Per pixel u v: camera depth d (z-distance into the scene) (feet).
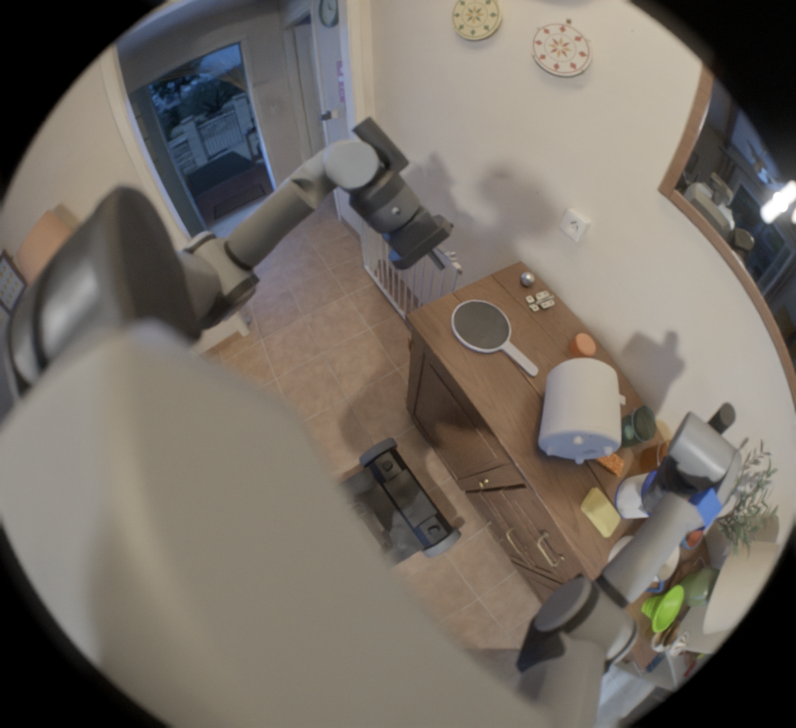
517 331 2.198
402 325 5.637
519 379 1.993
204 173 12.008
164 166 4.443
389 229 1.211
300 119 6.097
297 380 5.073
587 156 1.306
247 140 8.356
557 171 1.645
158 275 0.346
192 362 0.201
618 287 1.735
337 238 7.058
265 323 5.716
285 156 7.130
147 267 0.305
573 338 2.174
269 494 0.169
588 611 0.440
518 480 1.867
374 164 0.888
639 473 1.560
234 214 8.244
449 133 2.359
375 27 1.602
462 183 2.748
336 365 5.220
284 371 5.162
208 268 0.894
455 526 3.585
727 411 0.480
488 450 2.183
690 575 0.786
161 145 3.838
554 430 1.417
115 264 0.214
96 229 0.178
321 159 1.039
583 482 1.593
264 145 6.307
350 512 0.215
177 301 0.412
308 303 5.947
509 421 1.842
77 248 0.170
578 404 1.357
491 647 2.668
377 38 1.780
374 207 1.098
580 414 1.316
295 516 0.172
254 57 3.308
